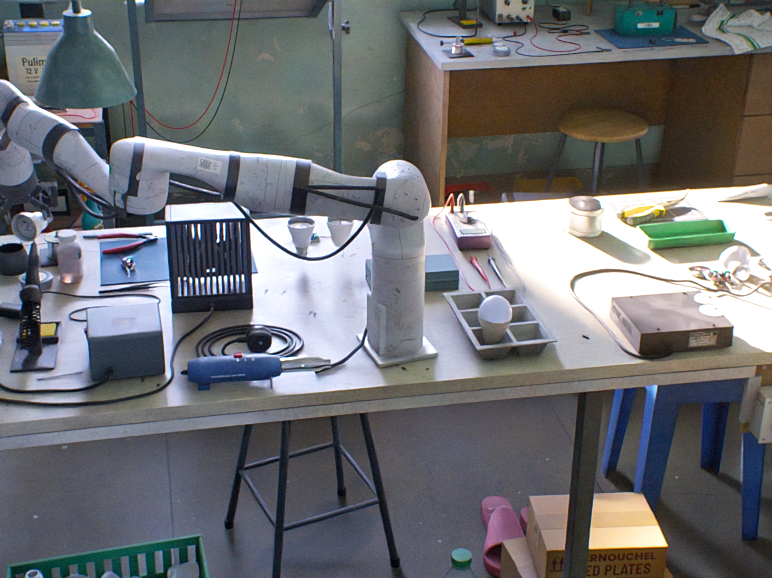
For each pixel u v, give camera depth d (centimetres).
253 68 426.4
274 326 220.7
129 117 425.5
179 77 422.8
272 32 422.2
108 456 316.5
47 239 242.9
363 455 317.9
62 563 263.4
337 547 284.9
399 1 426.2
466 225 255.0
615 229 262.6
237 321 223.3
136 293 232.0
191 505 298.5
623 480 310.4
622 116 418.4
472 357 212.8
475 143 455.7
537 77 443.4
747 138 407.5
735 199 277.4
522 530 291.6
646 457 279.0
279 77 429.7
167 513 295.6
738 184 414.6
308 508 297.8
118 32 412.2
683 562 282.9
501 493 304.4
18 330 216.6
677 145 453.6
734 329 223.5
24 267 239.4
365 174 452.4
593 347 216.7
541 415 336.4
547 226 263.6
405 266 203.6
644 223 265.1
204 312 226.3
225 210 222.4
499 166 461.9
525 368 209.7
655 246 252.5
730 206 274.6
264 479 308.1
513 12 409.2
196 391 201.6
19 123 199.8
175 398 199.6
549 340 210.9
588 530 228.9
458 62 373.5
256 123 435.4
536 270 244.2
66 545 285.1
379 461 315.7
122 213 193.7
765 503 303.5
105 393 200.8
